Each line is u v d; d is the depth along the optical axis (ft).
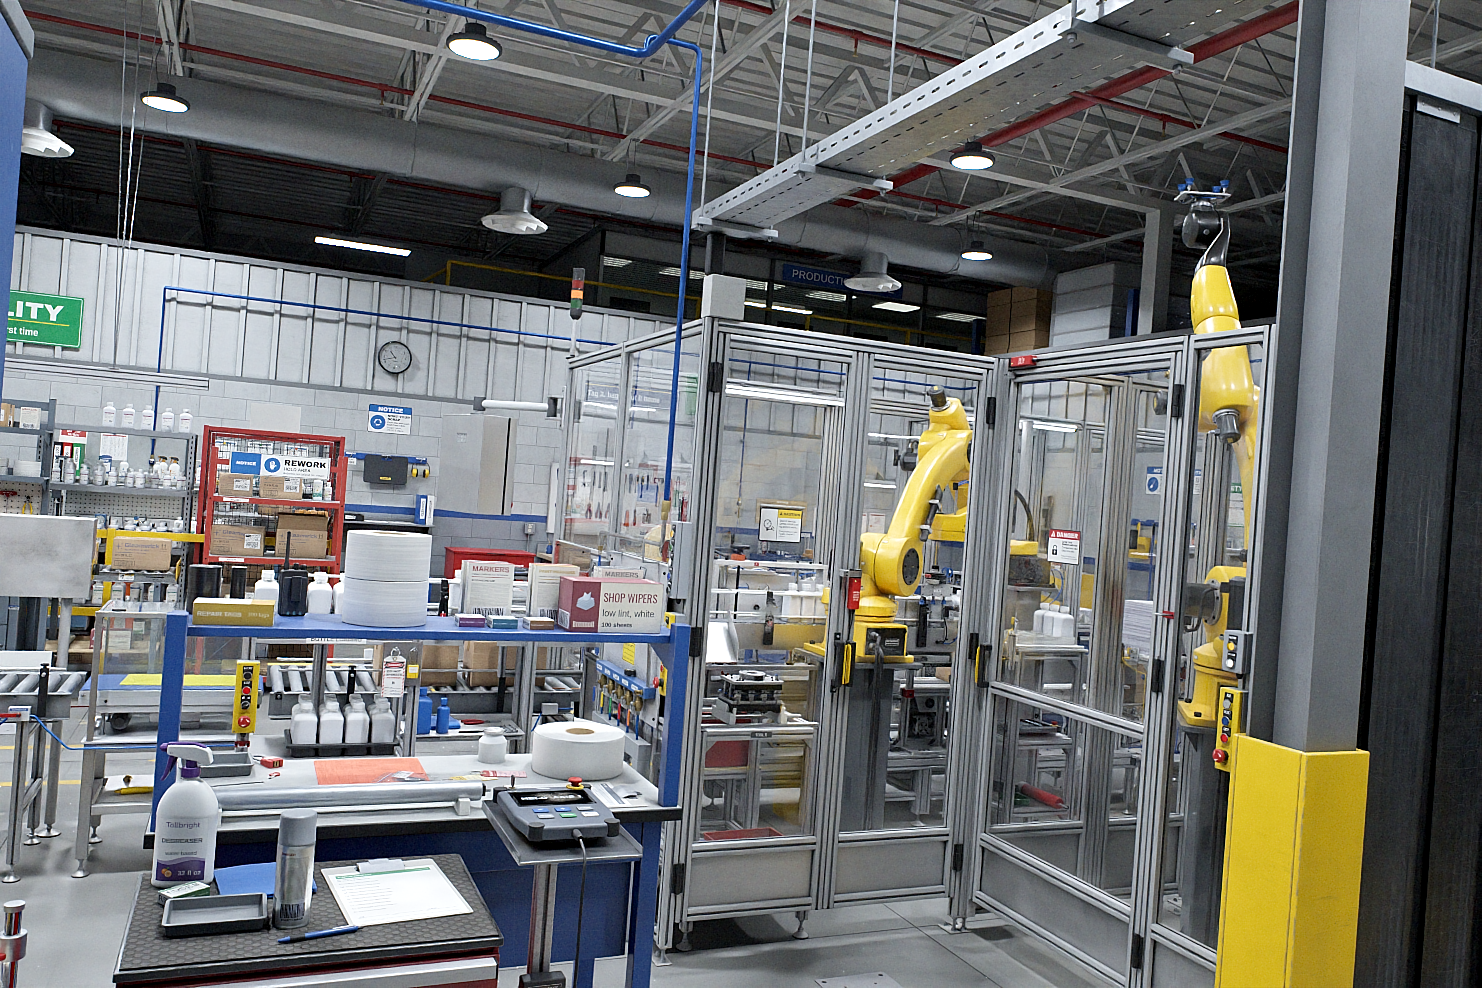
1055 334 42.839
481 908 7.055
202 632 7.714
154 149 50.751
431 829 8.216
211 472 25.328
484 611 8.971
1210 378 14.360
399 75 37.893
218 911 6.680
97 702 14.430
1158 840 11.649
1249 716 10.505
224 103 31.066
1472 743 11.310
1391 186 10.182
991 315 46.712
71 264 33.292
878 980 12.919
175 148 50.245
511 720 15.989
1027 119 33.036
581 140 41.049
